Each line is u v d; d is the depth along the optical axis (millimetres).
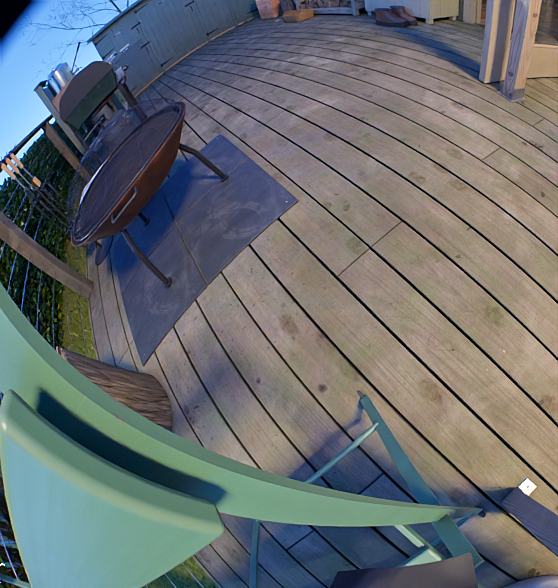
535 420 684
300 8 1750
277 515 89
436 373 733
